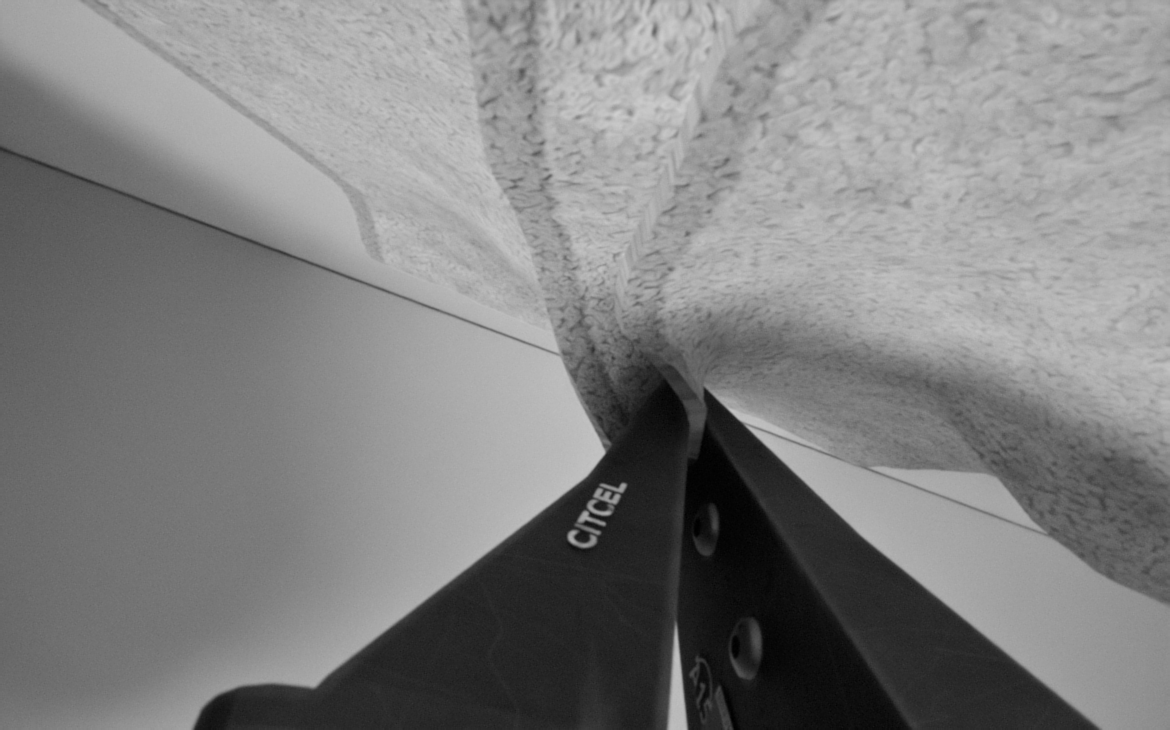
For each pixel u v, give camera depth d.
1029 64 0.064
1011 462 0.139
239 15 0.122
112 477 0.375
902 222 0.083
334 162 0.189
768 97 0.066
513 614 0.072
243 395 0.394
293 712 0.058
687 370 0.120
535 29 0.062
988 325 0.114
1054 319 0.105
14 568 0.362
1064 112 0.068
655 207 0.081
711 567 0.113
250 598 0.399
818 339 0.133
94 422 0.371
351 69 0.129
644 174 0.080
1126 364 0.106
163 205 0.371
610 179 0.081
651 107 0.070
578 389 0.129
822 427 0.223
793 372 0.158
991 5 0.059
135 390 0.377
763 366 0.143
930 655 0.081
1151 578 0.134
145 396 0.379
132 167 0.299
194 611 0.390
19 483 0.362
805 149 0.072
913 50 0.063
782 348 0.136
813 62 0.063
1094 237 0.085
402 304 0.420
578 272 0.113
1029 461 0.135
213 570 0.392
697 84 0.068
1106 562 0.137
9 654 0.363
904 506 0.549
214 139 0.216
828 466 0.524
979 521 0.575
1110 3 0.058
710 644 0.110
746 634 0.098
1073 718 0.077
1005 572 0.586
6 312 0.357
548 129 0.071
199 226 0.384
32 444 0.363
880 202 0.080
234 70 0.148
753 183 0.076
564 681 0.066
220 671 0.395
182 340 0.383
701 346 0.121
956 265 0.098
